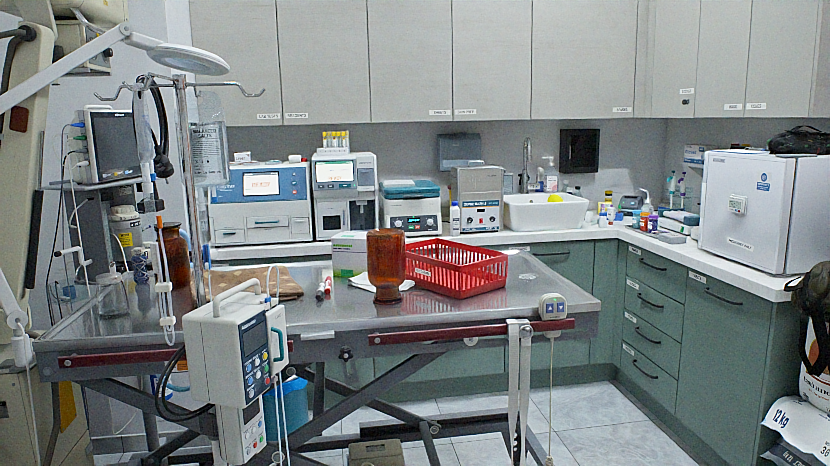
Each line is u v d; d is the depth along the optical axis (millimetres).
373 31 2713
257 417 1140
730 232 2149
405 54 2759
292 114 2731
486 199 2784
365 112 2784
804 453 1824
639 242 2648
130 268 2049
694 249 2386
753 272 2018
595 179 3427
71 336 1322
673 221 2760
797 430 1766
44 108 1452
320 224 2664
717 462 2266
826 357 1637
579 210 2829
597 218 3160
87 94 2198
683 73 2650
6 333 1486
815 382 1749
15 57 1373
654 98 2907
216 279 1664
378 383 1479
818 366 1657
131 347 1306
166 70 2228
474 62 2819
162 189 2316
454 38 2780
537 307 1446
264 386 1045
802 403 1807
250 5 2602
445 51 2786
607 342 2995
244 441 1098
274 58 2666
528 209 2782
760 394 1929
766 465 1972
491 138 3273
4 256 1463
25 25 1346
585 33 2878
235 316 980
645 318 2664
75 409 1689
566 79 2911
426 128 3202
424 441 1980
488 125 3255
